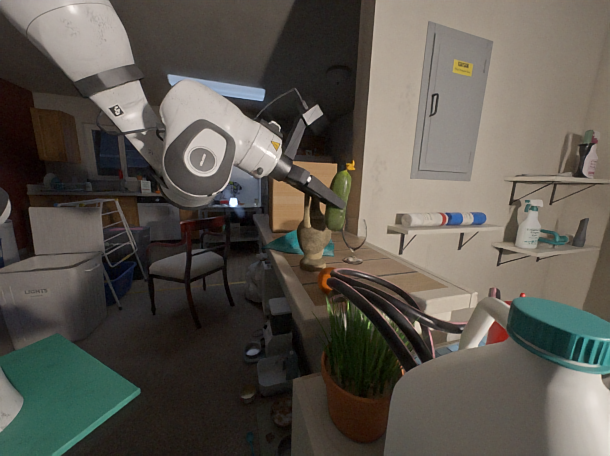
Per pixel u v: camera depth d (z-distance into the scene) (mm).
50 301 1447
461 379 150
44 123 3267
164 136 312
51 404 369
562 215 1367
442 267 1148
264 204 4067
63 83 3066
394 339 225
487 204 1160
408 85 898
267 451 944
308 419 313
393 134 919
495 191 1160
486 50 968
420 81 911
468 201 1116
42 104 3464
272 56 2254
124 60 307
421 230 892
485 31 959
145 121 366
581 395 116
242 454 933
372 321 239
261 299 2056
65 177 3711
